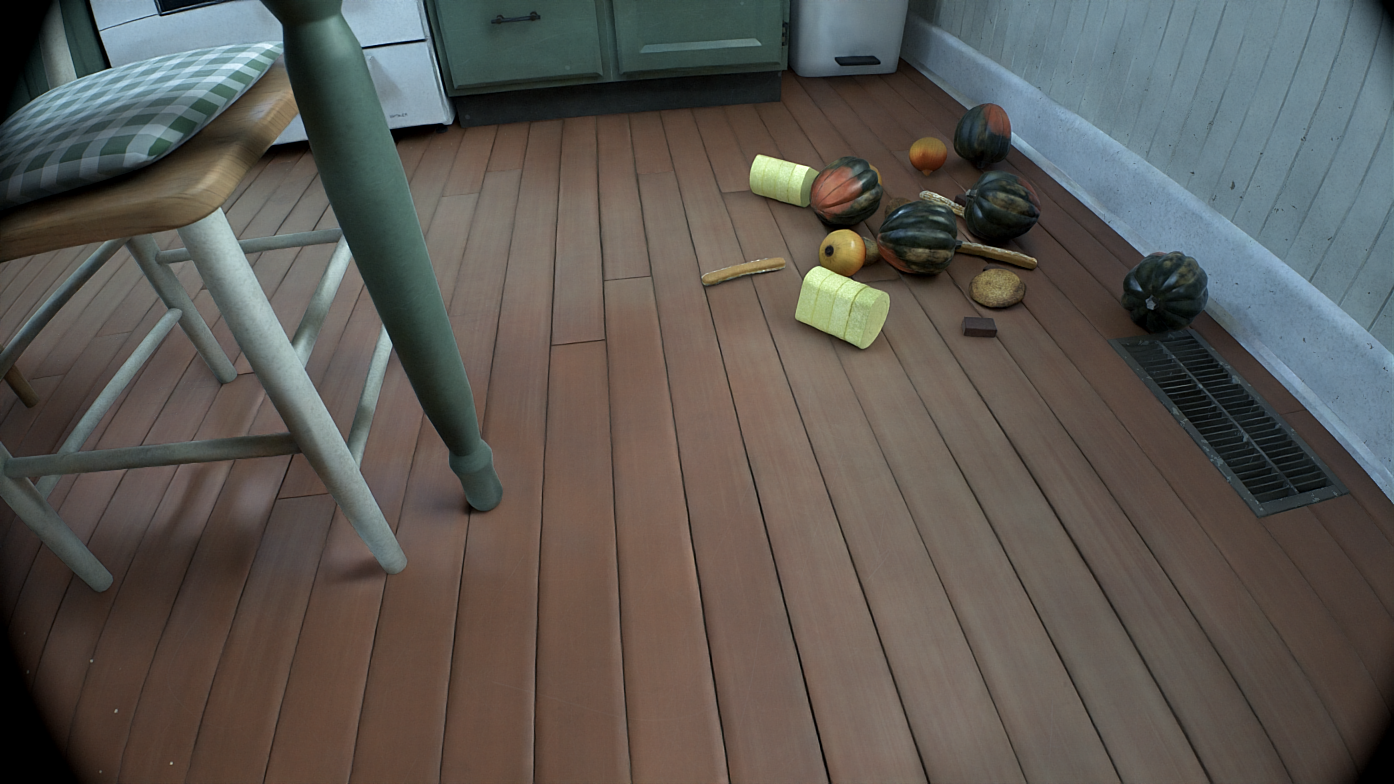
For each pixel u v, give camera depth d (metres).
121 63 1.299
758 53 1.577
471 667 0.614
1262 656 0.591
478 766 0.545
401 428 0.855
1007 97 1.528
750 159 1.465
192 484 0.782
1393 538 0.677
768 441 0.828
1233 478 0.761
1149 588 0.658
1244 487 0.750
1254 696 0.562
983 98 1.634
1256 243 0.927
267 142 0.488
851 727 0.569
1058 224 1.233
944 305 1.039
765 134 1.573
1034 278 1.094
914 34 1.958
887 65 1.899
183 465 0.806
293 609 0.656
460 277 1.124
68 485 0.776
